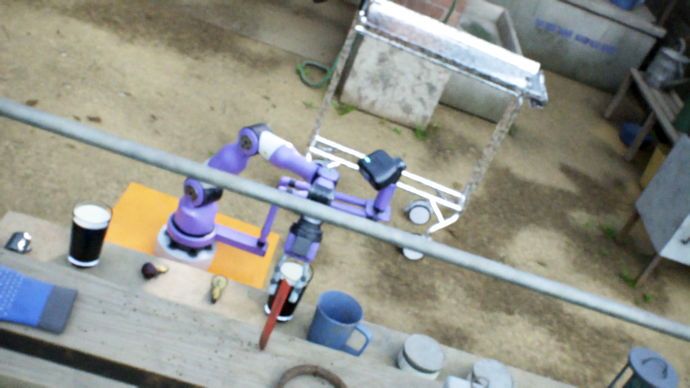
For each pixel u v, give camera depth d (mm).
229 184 793
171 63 4098
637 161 5287
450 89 4839
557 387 1789
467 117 4886
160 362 929
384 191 1751
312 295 2996
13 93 3379
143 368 913
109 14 4304
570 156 4954
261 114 3992
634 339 3530
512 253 3761
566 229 4149
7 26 3812
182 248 1863
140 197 2049
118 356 915
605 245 4154
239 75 4263
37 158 3079
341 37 5205
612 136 5504
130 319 967
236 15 4889
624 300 3773
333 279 3118
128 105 3621
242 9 4999
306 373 994
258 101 4095
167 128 3581
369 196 3724
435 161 4250
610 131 5569
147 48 4137
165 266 1637
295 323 1654
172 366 931
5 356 861
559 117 5442
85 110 3466
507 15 5484
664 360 1232
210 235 1865
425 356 1631
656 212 3874
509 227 3955
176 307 1011
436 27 3210
